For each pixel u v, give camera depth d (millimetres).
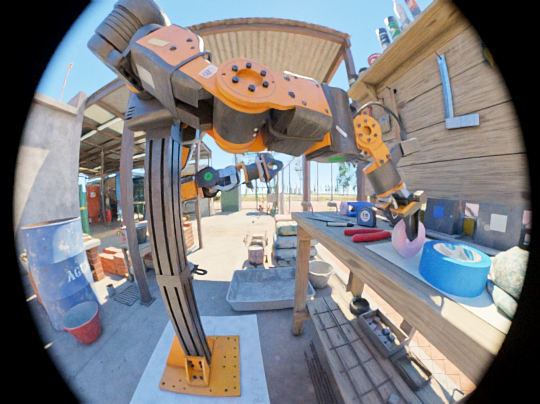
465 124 195
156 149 216
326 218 610
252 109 101
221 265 2003
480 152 166
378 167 193
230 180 462
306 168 2587
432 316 80
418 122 413
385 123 614
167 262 243
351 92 752
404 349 391
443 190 340
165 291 253
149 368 229
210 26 765
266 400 225
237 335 440
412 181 506
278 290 1465
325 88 145
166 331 393
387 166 186
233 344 399
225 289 1456
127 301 912
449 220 243
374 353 441
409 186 527
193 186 401
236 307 1132
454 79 181
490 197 147
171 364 265
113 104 1807
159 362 263
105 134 2484
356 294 893
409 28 207
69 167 1145
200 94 95
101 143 2986
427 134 381
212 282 1563
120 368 349
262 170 504
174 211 255
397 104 510
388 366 349
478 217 144
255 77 104
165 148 220
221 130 129
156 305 1011
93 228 3148
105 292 882
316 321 736
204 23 712
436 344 63
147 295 1010
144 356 510
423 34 192
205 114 134
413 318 105
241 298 1322
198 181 403
